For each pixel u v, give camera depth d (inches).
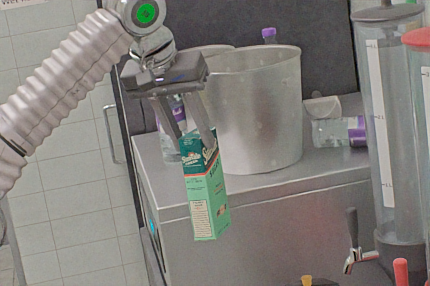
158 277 83.09
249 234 75.24
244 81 74.52
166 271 77.50
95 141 120.63
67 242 123.34
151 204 80.40
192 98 60.18
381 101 65.29
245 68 83.14
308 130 86.93
